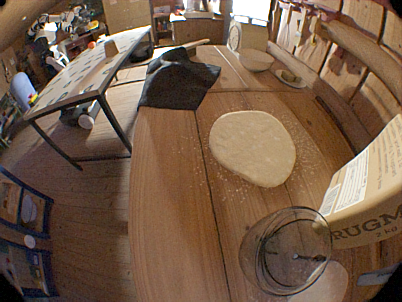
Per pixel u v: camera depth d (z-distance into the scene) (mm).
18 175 921
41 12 907
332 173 208
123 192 1002
